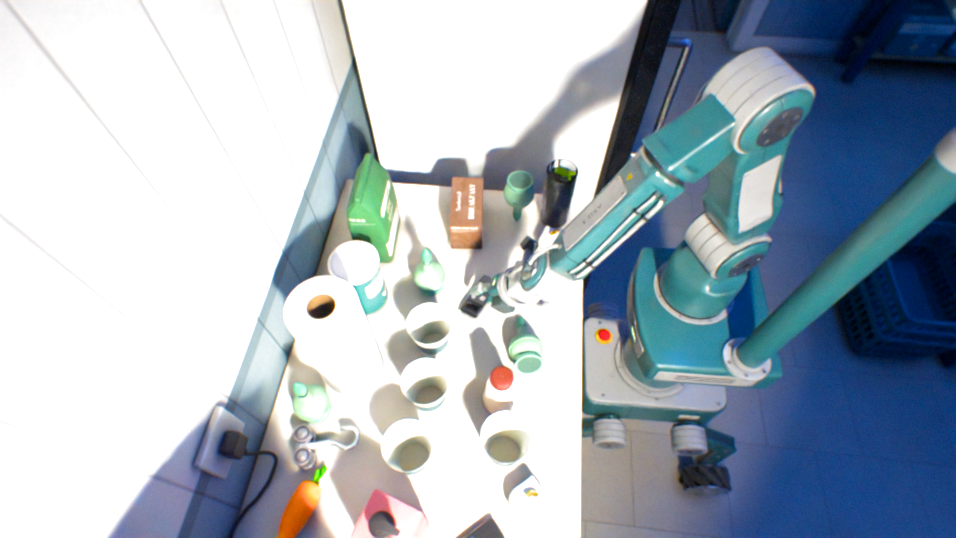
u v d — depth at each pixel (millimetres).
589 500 1674
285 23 847
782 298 2034
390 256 1057
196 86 636
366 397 928
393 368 955
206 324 703
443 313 927
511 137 1170
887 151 2417
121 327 548
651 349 1029
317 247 1073
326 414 905
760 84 586
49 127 444
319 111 1019
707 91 636
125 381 561
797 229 2202
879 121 2518
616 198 696
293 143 917
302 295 771
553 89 1049
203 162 663
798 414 1800
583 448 1758
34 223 439
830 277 733
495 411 892
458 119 1144
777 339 883
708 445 1449
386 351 973
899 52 2508
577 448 874
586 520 1644
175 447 659
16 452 441
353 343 785
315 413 863
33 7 421
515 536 808
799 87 579
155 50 561
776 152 687
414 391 915
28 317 441
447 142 1206
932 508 1638
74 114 468
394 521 684
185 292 651
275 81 832
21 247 429
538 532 810
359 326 779
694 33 2904
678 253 1025
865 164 2379
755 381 1023
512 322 998
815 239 2173
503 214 1133
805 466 1712
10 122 410
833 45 2726
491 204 1148
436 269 990
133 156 543
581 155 1190
